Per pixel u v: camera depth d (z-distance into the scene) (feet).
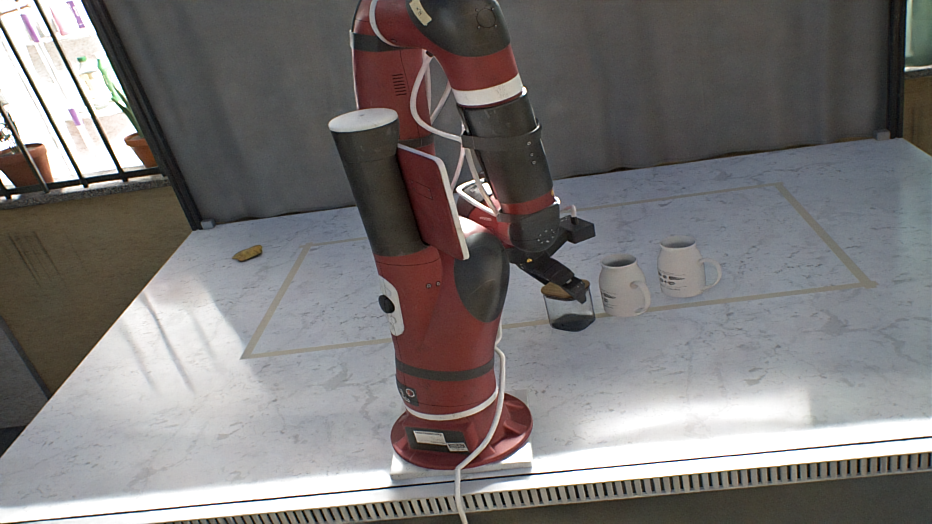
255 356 5.616
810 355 4.623
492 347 4.035
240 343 5.822
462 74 3.687
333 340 5.649
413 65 4.135
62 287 9.032
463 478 4.137
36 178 8.353
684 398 4.447
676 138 7.632
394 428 4.480
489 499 4.063
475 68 3.653
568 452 4.192
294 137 7.712
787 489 6.062
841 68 7.284
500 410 4.161
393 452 4.342
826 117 7.428
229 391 5.254
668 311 5.300
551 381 4.791
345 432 4.653
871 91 7.334
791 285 5.354
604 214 6.891
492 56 3.636
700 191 7.016
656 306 5.382
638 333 5.116
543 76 7.340
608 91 7.479
